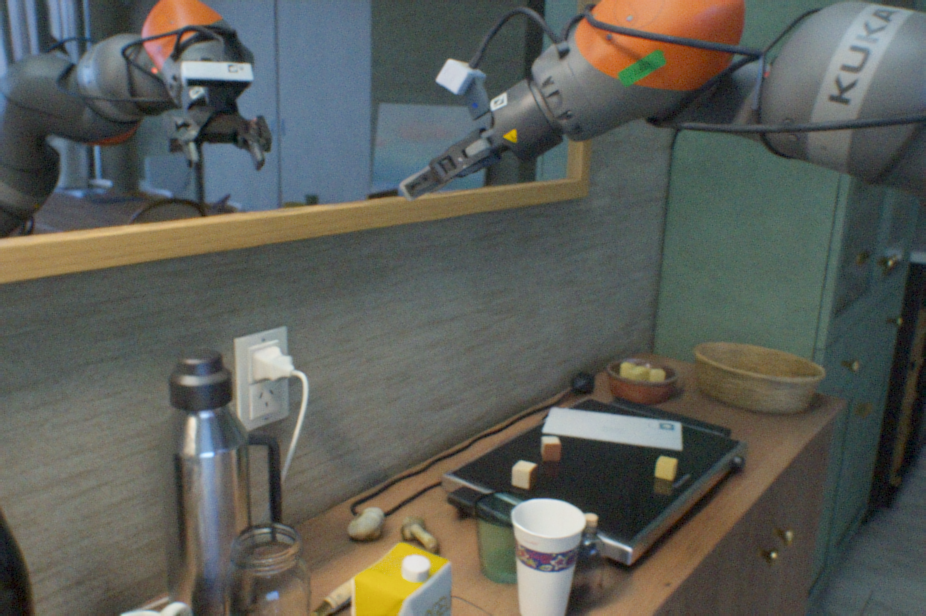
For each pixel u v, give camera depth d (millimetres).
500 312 1363
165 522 814
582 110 759
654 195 1773
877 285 2026
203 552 805
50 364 761
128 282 809
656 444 1250
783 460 1301
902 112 596
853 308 1837
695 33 702
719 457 1214
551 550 834
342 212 990
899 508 2809
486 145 770
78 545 817
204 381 780
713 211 1763
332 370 1065
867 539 2597
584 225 1544
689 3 696
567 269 1521
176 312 860
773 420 1468
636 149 1663
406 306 1163
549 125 782
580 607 904
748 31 1650
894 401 2555
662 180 1793
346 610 885
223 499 800
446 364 1266
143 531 876
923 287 2460
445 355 1260
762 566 1326
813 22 645
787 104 648
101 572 843
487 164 815
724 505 1147
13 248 689
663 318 1882
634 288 1776
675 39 671
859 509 2490
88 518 820
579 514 877
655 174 1758
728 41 717
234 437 803
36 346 747
